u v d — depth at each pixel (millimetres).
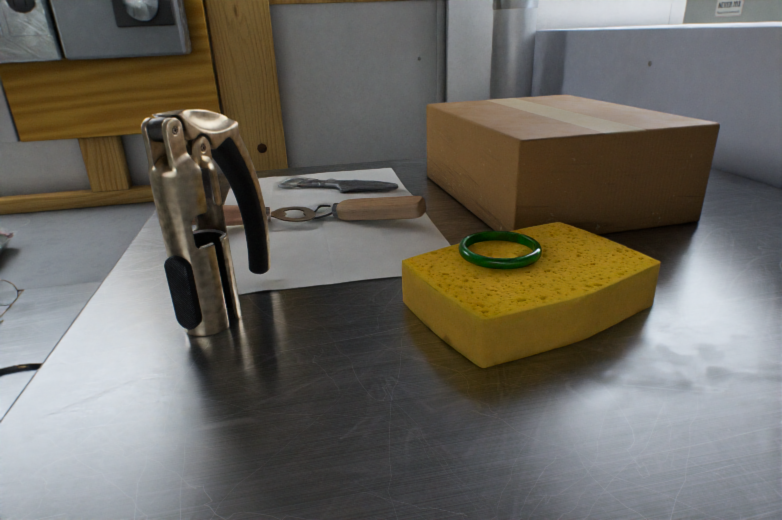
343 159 1459
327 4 1298
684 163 545
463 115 643
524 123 575
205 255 373
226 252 393
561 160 509
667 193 555
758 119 733
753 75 733
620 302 383
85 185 1359
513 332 343
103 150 1288
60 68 1188
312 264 509
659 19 1461
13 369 586
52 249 1071
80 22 1081
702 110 831
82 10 1074
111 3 1078
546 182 514
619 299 381
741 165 769
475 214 624
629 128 526
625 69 1011
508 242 448
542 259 412
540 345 356
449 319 364
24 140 1232
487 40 1375
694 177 555
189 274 370
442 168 722
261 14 1235
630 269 389
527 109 671
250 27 1242
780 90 695
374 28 1340
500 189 546
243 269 505
